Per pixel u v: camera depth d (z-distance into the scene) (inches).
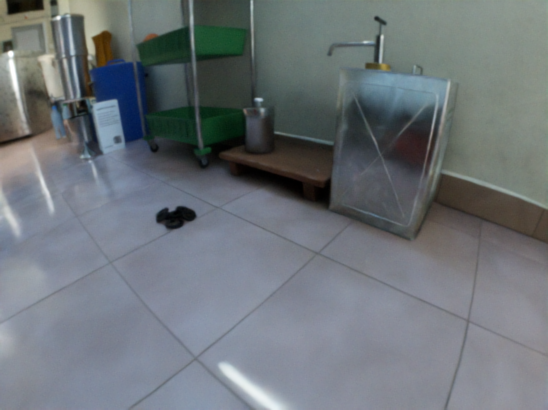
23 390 9.89
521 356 11.33
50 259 19.98
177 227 24.35
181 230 24.13
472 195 25.20
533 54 15.61
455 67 21.30
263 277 18.81
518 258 19.15
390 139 19.95
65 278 18.03
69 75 55.96
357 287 17.71
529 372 10.32
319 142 35.96
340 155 23.64
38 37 140.61
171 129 39.50
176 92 53.08
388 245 21.75
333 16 26.87
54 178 38.64
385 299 16.61
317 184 26.35
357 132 21.60
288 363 13.02
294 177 27.93
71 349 12.78
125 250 21.42
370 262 19.94
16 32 125.75
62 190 33.69
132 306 16.16
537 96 16.99
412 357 12.72
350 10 25.28
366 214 24.34
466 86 21.42
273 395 11.48
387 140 20.15
